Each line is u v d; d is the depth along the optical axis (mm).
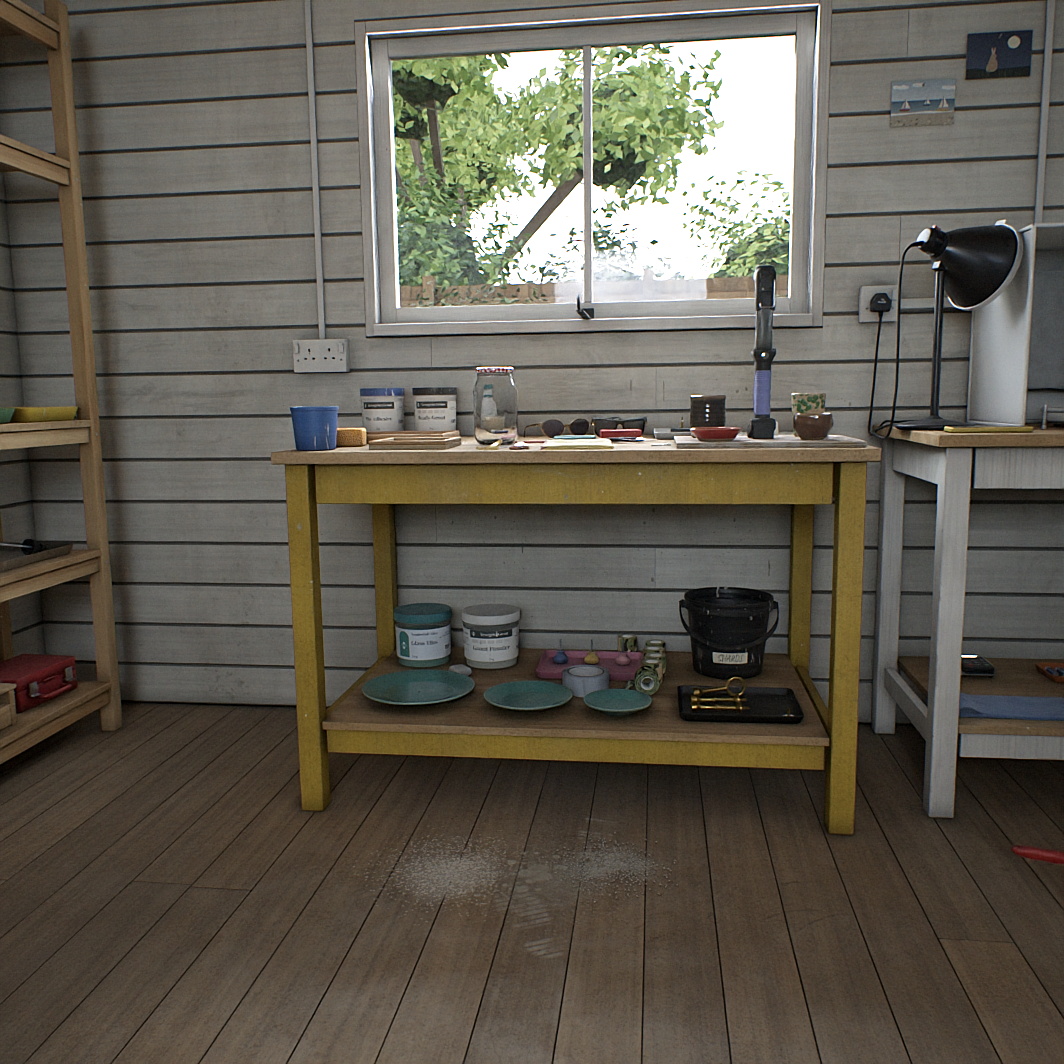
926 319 2431
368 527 2702
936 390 2129
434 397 2465
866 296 2408
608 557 2625
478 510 2653
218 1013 1418
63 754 2463
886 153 2388
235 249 2638
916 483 2491
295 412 1997
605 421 2371
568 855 1887
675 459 1872
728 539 2575
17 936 1630
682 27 2441
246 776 2303
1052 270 2340
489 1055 1320
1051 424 2315
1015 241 2056
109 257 2688
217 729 2632
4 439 2188
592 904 1705
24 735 2263
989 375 2263
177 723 2685
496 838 1963
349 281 2612
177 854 1914
